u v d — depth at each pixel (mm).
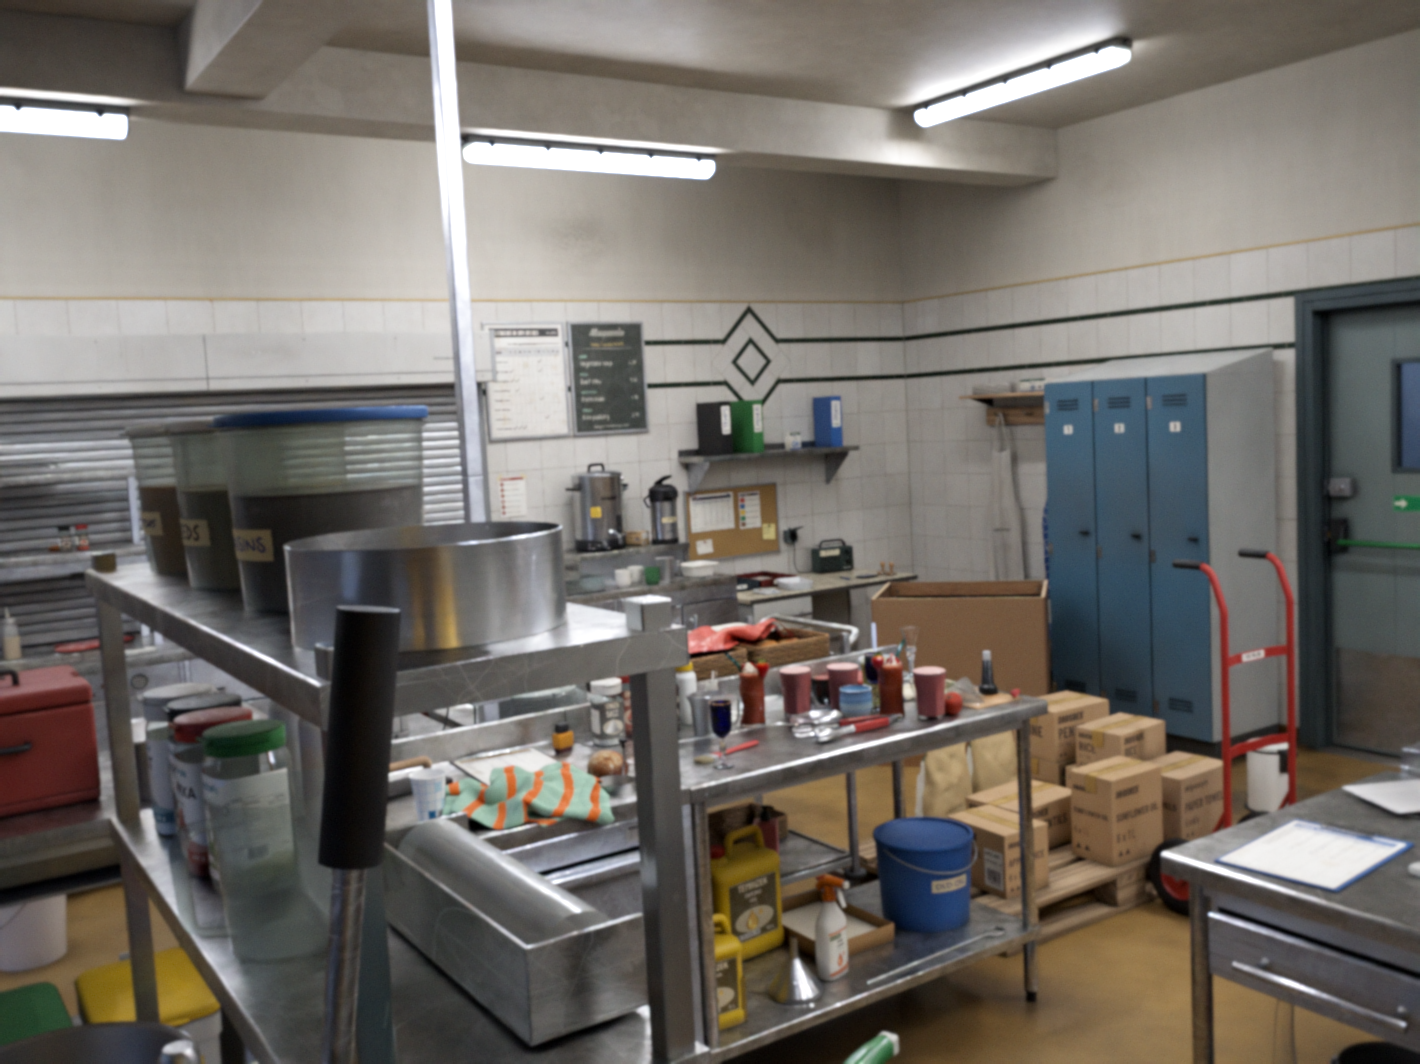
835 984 3349
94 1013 2546
